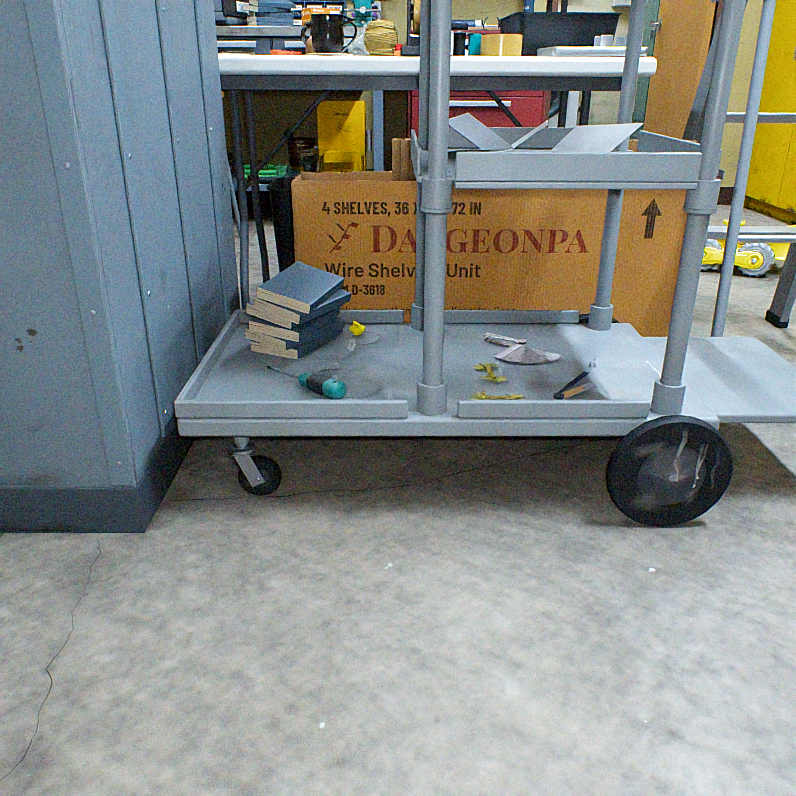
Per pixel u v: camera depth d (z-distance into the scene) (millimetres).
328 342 1514
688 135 1878
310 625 1015
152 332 1244
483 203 1672
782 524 1247
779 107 3756
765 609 1049
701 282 2684
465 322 1629
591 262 1731
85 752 824
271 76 1834
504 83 1846
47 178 987
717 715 876
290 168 4017
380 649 973
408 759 818
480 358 1433
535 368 1386
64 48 926
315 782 791
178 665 945
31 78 937
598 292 1571
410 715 874
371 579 1107
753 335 2145
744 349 1529
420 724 862
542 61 1799
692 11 4263
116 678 925
